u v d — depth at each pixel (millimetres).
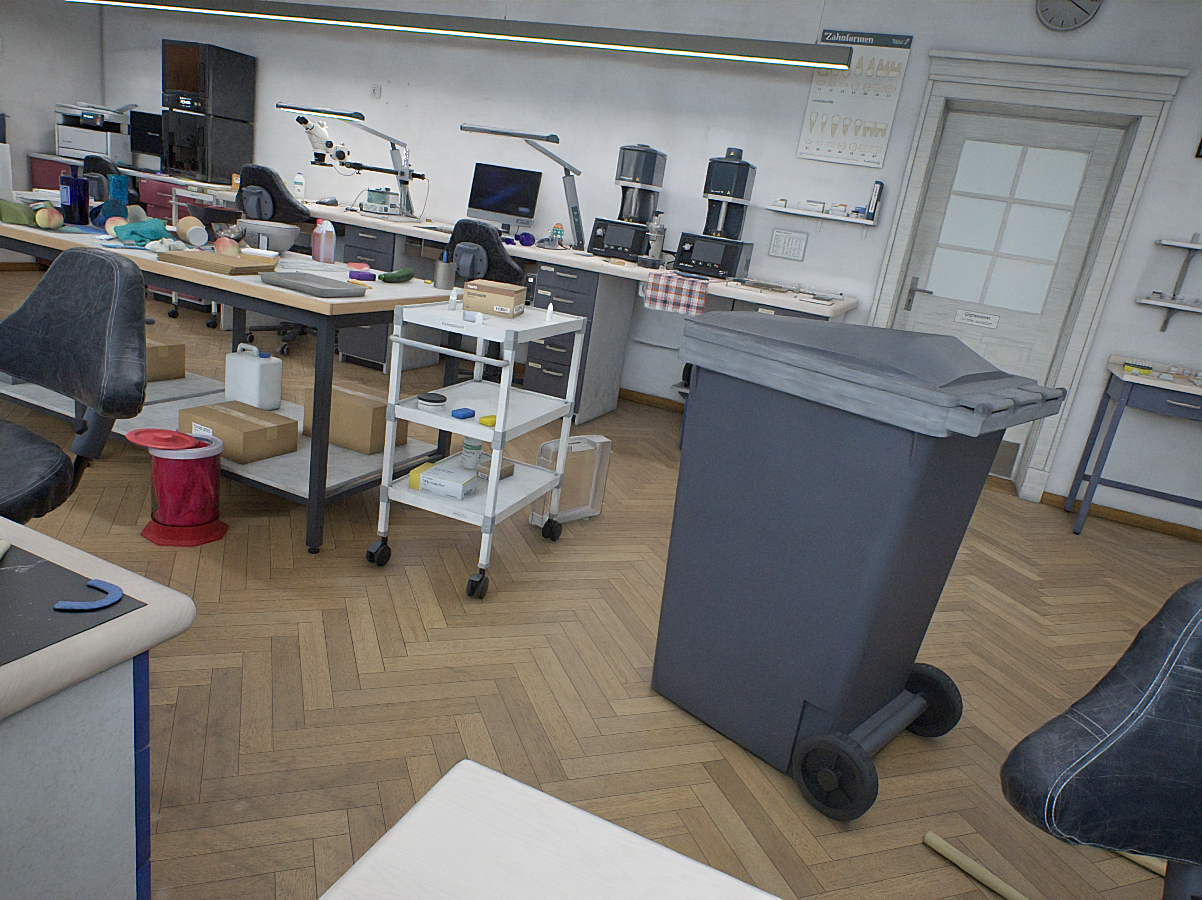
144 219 3484
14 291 6025
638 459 4395
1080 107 4319
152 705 1919
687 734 2129
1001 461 5176
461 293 3122
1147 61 4181
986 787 2109
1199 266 4272
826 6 4713
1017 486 4968
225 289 2613
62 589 819
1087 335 4525
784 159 4978
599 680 2307
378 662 2226
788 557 1918
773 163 5008
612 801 1848
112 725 814
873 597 1803
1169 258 4316
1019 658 2837
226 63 6102
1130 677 941
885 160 4758
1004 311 4994
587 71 5349
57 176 6584
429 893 566
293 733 1901
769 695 2016
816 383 1780
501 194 5549
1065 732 936
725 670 2099
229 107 6221
